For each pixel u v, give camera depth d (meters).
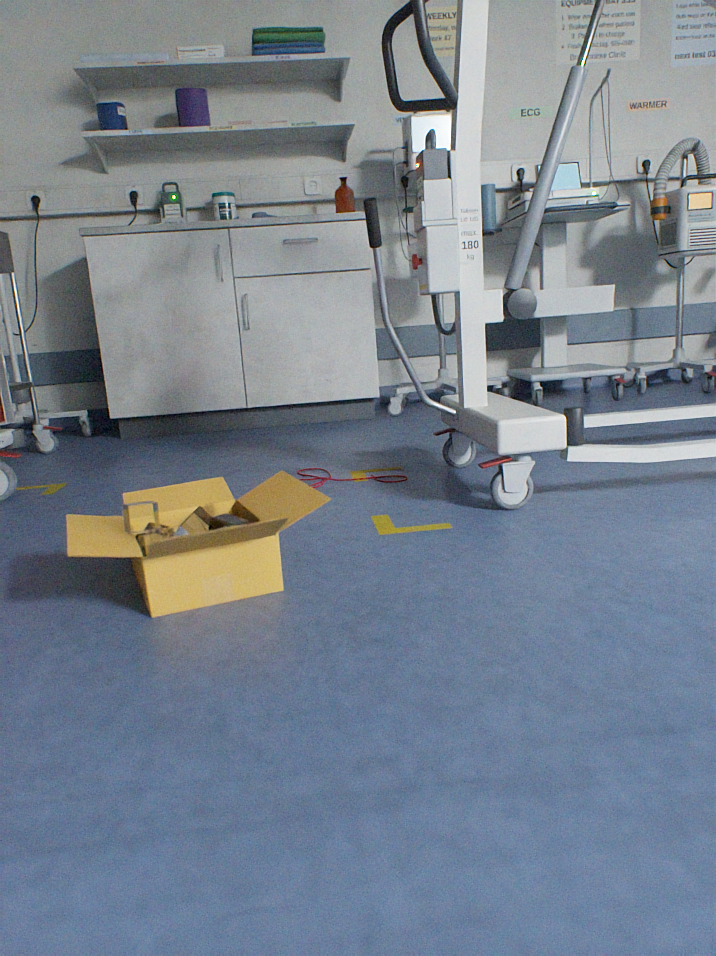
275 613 1.198
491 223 3.326
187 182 3.576
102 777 0.790
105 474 2.528
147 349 3.232
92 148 3.565
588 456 1.670
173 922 0.591
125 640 1.137
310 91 3.606
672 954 0.532
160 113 3.562
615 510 1.645
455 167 1.745
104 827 0.710
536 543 1.456
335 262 3.234
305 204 3.706
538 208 1.815
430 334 3.870
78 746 0.853
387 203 3.742
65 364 3.726
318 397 3.345
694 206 3.264
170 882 0.633
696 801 0.686
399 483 2.066
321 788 0.742
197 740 0.845
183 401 3.291
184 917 0.595
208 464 2.575
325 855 0.650
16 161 3.545
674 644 0.994
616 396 3.410
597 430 2.682
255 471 2.389
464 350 1.858
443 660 0.994
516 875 0.612
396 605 1.194
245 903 0.604
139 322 3.206
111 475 2.502
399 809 0.702
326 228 3.203
